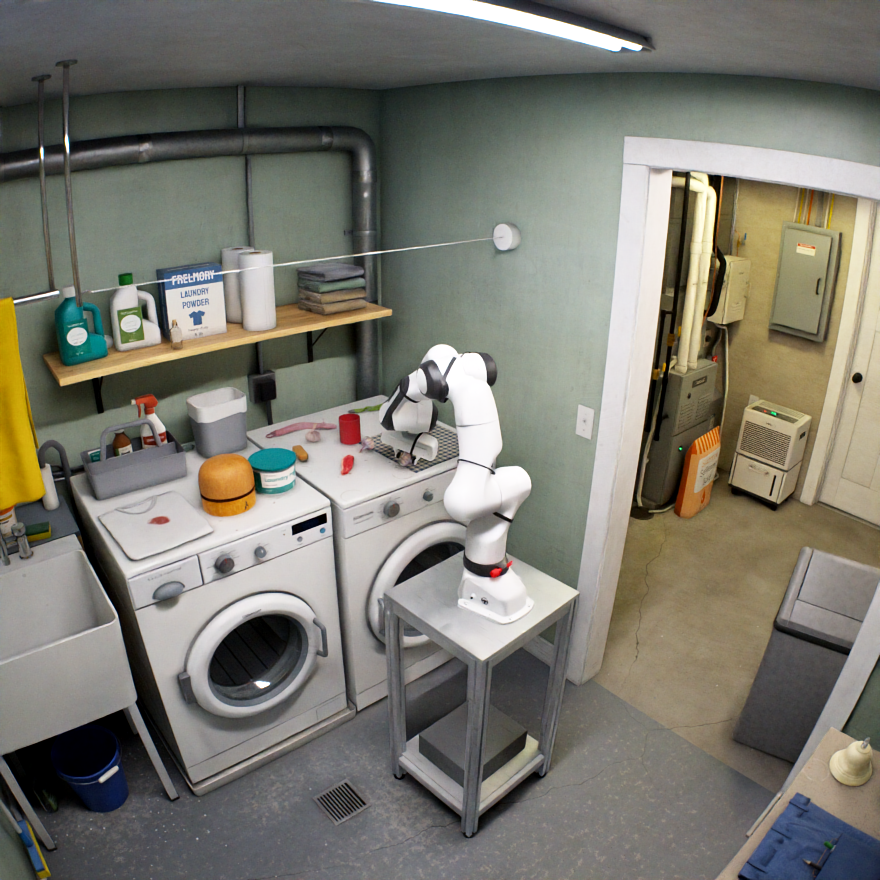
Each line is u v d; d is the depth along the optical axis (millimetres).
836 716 1755
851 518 3894
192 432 2631
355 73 2064
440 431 2638
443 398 1718
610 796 2141
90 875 1689
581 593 2515
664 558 3536
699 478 3825
